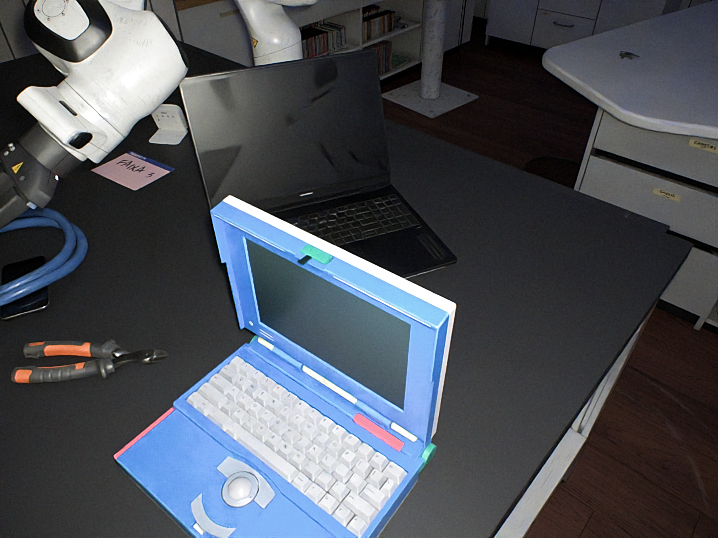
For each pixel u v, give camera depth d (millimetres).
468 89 3503
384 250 896
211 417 631
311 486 564
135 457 599
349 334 556
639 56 1762
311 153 976
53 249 932
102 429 658
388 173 1043
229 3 2360
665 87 1579
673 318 1905
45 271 839
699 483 1436
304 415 636
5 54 2201
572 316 801
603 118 1699
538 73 3711
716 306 1868
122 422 665
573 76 1653
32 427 660
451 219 995
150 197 1058
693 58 1764
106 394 697
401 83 3587
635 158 1693
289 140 954
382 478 571
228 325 791
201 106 884
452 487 598
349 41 3180
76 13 591
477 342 762
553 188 1080
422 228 944
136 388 704
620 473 1459
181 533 562
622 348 767
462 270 883
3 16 2140
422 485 600
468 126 3087
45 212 964
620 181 1763
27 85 1504
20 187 583
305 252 513
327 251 510
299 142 962
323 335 591
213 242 945
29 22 596
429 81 3279
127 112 619
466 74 3704
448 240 946
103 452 634
